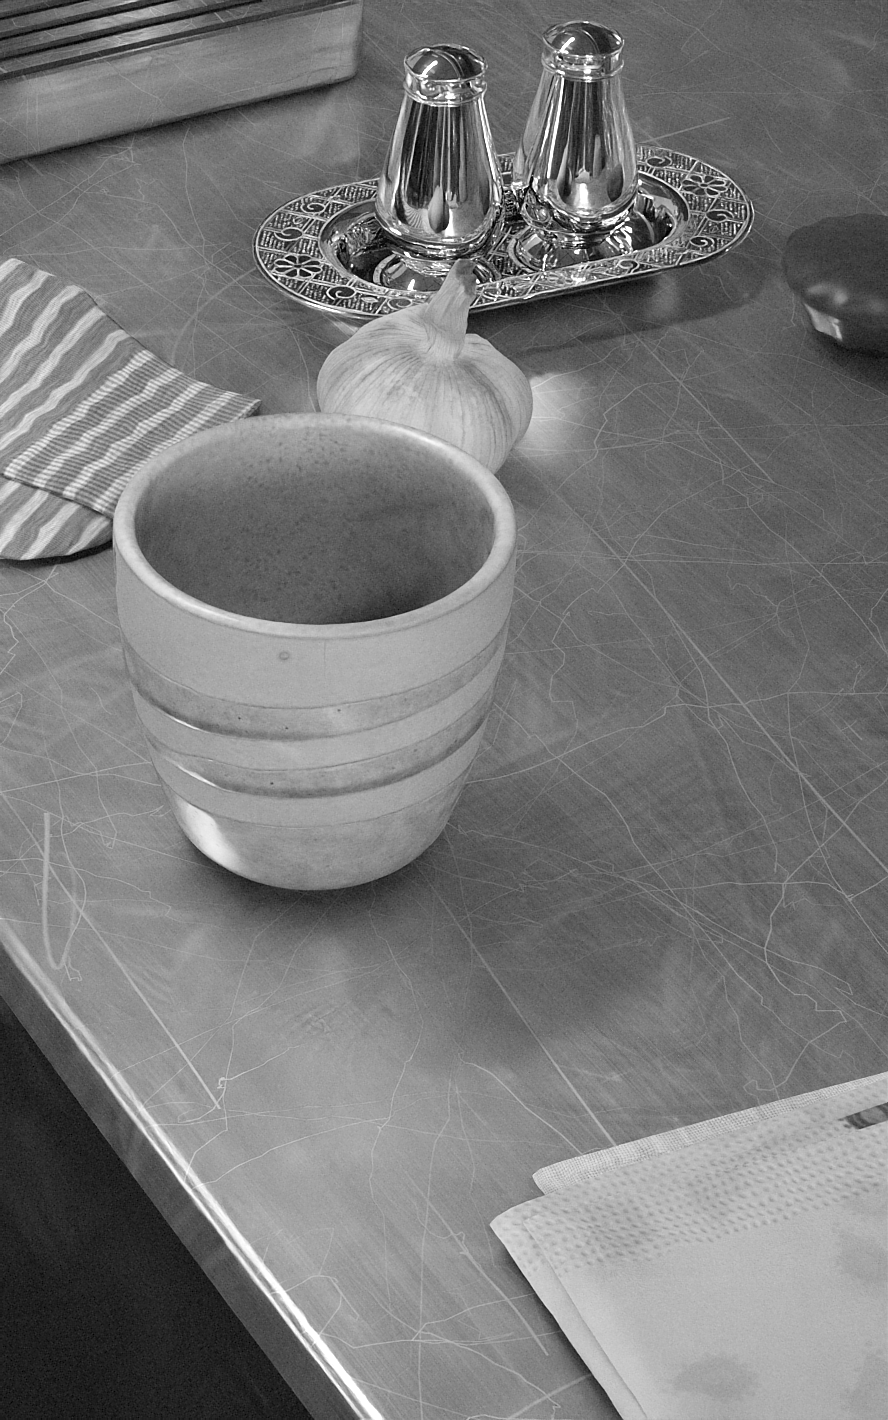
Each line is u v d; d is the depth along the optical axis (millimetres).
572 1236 627
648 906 726
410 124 908
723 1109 674
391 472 727
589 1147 664
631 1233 631
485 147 913
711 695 790
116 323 899
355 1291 629
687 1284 621
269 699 669
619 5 1111
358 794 689
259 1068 679
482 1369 614
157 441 863
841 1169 648
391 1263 636
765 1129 660
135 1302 785
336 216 948
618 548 840
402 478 727
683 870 736
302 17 1028
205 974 703
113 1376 822
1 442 855
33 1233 845
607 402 898
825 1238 633
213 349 914
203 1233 650
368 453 727
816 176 1013
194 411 879
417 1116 669
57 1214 820
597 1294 615
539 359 916
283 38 1029
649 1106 674
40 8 1037
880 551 843
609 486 864
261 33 1023
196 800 703
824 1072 684
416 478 725
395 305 907
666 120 1040
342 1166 657
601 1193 643
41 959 705
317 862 705
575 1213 633
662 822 750
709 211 958
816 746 775
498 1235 635
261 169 1003
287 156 1011
